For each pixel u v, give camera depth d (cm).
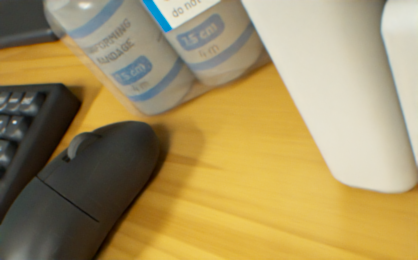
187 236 17.9
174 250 18.0
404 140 11.0
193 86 22.1
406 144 11.1
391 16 7.2
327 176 15.1
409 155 11.5
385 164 11.7
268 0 8.5
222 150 18.8
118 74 20.1
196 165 19.4
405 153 11.3
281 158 16.6
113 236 20.8
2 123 29.4
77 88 30.3
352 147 11.6
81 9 17.4
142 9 18.4
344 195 14.4
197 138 20.2
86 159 18.8
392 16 7.1
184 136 20.8
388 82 9.5
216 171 18.5
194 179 19.1
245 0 9.0
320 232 14.3
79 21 17.9
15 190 27.1
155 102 21.4
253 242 15.7
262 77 19.3
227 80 19.7
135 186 19.2
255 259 15.4
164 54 19.8
